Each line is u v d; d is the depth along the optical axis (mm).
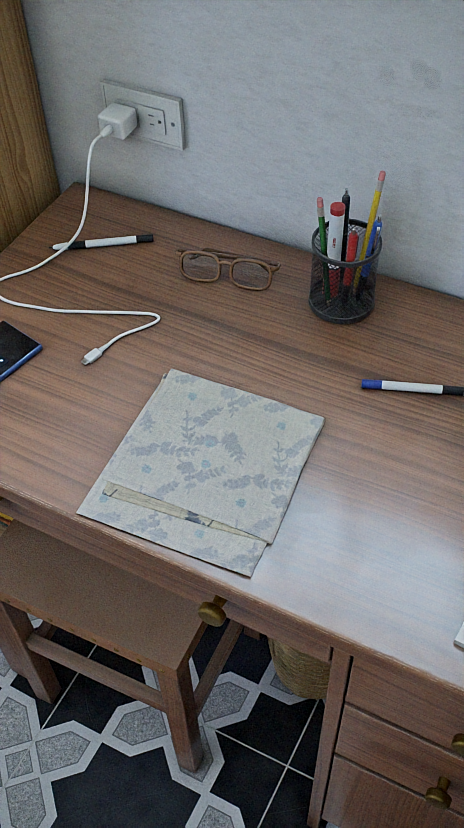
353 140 1005
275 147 1064
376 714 965
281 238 1167
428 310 1076
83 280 1128
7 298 1110
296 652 1360
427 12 857
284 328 1062
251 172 1110
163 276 1129
